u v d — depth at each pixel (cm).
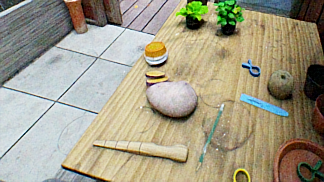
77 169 42.8
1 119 125.0
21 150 113.2
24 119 125.7
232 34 80.7
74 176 41.9
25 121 124.8
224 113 54.7
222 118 53.6
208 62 68.4
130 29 199.0
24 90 140.2
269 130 52.1
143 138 48.2
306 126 53.7
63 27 181.2
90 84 147.2
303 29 86.8
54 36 174.4
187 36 77.7
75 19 178.7
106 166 43.5
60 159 111.0
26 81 145.6
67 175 42.0
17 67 151.0
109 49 175.1
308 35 83.9
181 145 45.5
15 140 116.8
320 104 54.6
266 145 49.2
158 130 49.9
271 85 58.4
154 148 45.0
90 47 175.0
